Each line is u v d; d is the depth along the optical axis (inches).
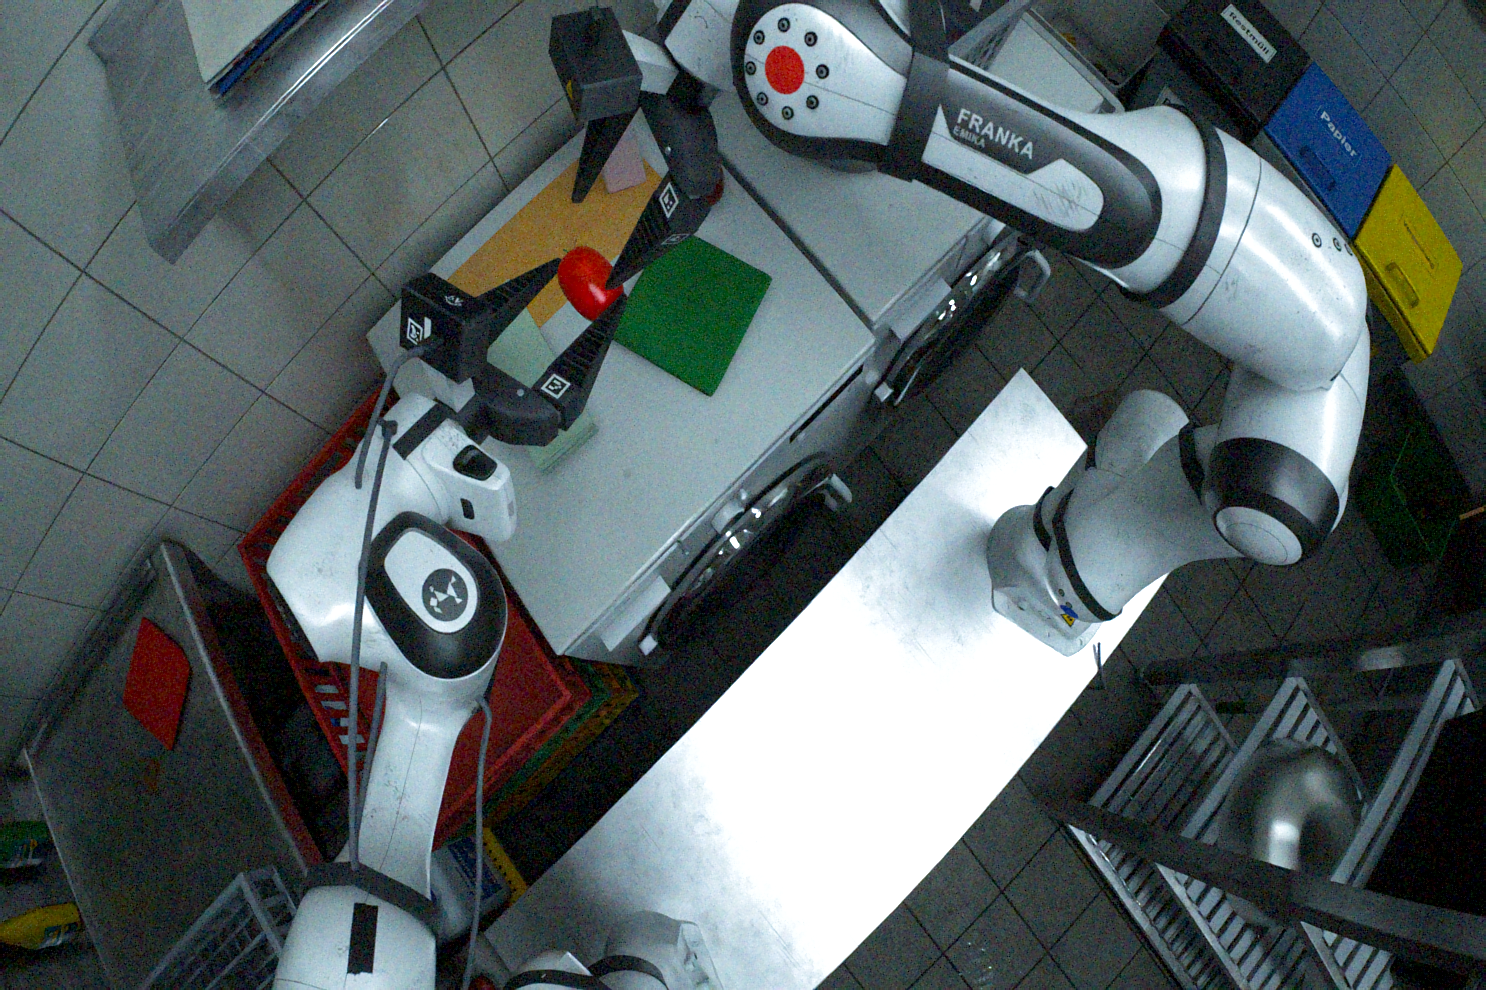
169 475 37.71
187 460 38.30
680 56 18.55
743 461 39.33
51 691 38.09
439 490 20.36
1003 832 65.08
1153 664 64.35
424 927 16.30
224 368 36.49
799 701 41.88
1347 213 49.52
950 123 13.59
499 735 47.32
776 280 41.29
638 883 40.36
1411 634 29.99
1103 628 41.34
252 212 31.43
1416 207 49.29
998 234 43.55
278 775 37.62
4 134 17.48
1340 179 50.23
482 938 55.16
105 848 36.29
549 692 47.70
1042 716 40.63
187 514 41.10
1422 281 47.80
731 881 40.07
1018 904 63.52
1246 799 40.59
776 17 13.54
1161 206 13.23
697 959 38.19
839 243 41.51
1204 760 58.12
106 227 24.79
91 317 26.82
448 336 19.09
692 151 20.56
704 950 39.00
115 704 38.25
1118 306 74.70
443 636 17.97
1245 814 40.06
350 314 42.08
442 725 21.63
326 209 35.19
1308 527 15.08
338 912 14.80
